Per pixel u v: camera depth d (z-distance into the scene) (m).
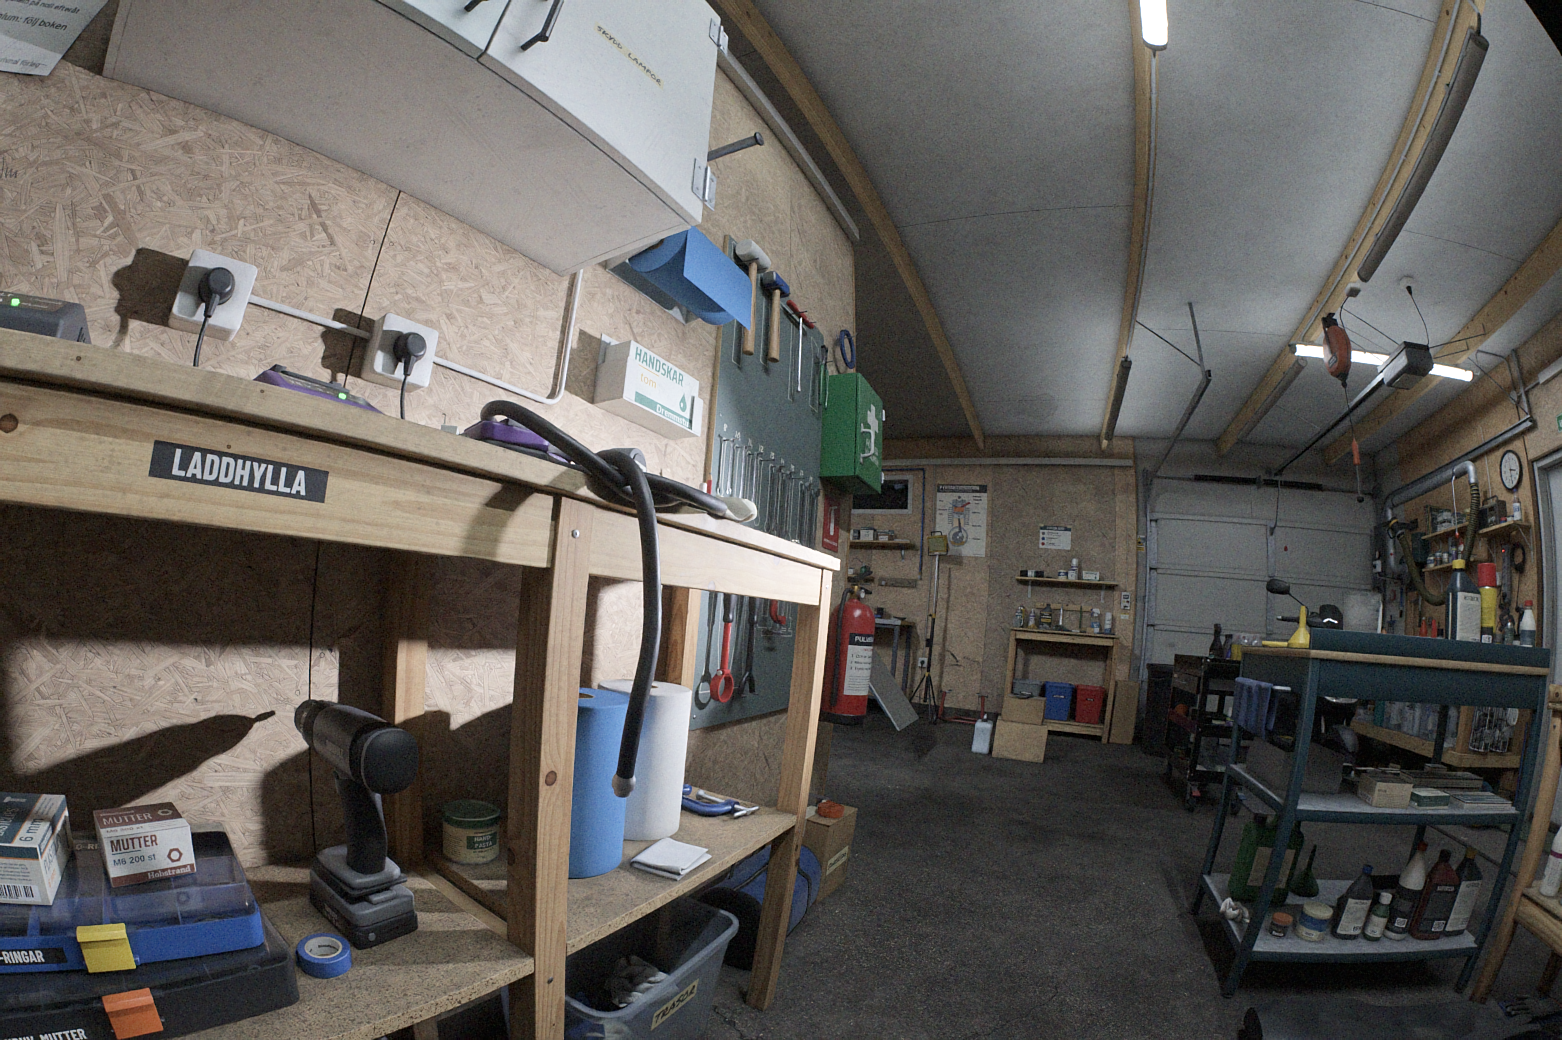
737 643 1.410
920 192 1.962
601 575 0.555
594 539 0.543
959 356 3.462
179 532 0.472
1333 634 0.701
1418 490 1.686
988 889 1.536
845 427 1.761
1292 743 2.057
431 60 0.392
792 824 0.985
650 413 1.003
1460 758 0.980
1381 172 0.580
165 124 0.336
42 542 0.343
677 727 0.858
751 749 1.548
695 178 0.692
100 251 0.332
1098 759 3.262
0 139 0.174
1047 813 2.238
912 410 4.628
